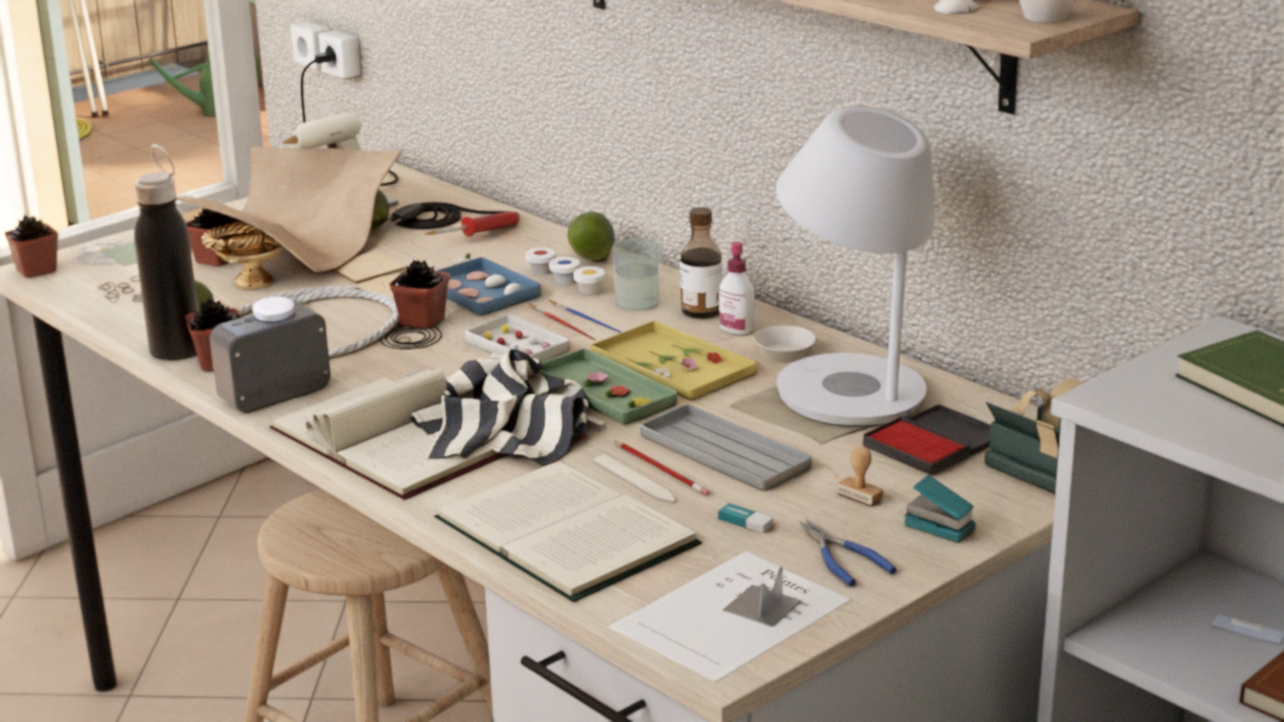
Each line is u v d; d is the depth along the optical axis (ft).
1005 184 7.783
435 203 10.320
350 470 7.537
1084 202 7.513
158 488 12.441
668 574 6.781
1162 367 6.705
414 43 10.593
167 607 11.345
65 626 11.170
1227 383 6.438
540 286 9.107
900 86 8.048
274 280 9.397
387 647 10.116
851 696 6.560
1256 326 7.087
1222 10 6.806
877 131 7.526
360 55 11.030
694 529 7.069
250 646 10.943
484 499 7.240
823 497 7.271
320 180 10.123
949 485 7.336
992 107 7.716
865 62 8.155
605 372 8.315
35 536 11.858
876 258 8.446
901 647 6.680
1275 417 6.285
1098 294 7.593
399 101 10.869
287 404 8.112
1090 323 7.666
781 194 7.635
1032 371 7.966
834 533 7.020
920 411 7.924
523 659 6.755
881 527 7.052
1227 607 7.064
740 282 8.578
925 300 8.301
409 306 8.765
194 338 8.337
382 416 7.735
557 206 10.057
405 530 7.188
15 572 11.747
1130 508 6.967
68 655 10.887
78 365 11.797
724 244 9.167
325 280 9.382
